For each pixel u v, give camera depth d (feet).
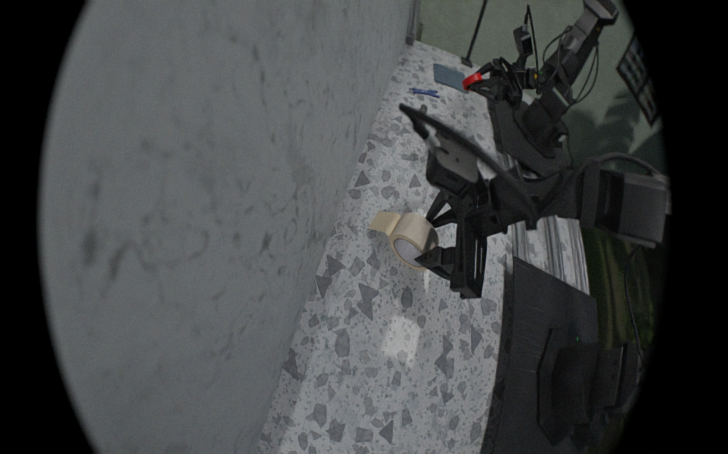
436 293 1.040
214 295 0.341
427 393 0.824
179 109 0.186
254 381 0.586
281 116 0.432
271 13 0.280
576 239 1.055
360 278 1.087
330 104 0.686
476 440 0.680
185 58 0.167
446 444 0.697
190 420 0.268
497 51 3.716
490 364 0.848
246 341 0.498
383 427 0.764
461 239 0.657
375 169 1.396
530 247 1.128
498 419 0.707
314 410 0.801
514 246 1.113
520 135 1.478
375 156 1.447
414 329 0.966
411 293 1.046
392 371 0.882
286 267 0.685
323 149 0.747
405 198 1.297
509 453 0.534
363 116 1.220
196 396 0.294
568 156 4.215
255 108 0.339
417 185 1.341
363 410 0.804
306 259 0.879
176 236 0.229
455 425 0.735
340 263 1.122
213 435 0.353
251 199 0.409
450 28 3.959
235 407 0.469
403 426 0.761
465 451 0.663
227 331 0.401
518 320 0.829
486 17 3.267
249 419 0.579
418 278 1.080
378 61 1.197
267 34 0.294
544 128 1.299
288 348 0.903
